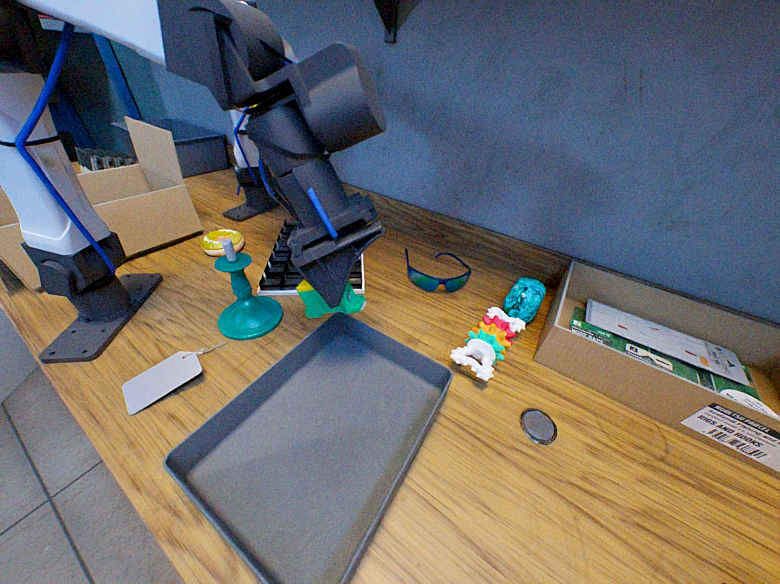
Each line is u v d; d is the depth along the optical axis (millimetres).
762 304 458
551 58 453
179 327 463
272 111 236
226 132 1018
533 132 514
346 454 330
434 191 680
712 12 352
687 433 380
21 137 280
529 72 476
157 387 366
